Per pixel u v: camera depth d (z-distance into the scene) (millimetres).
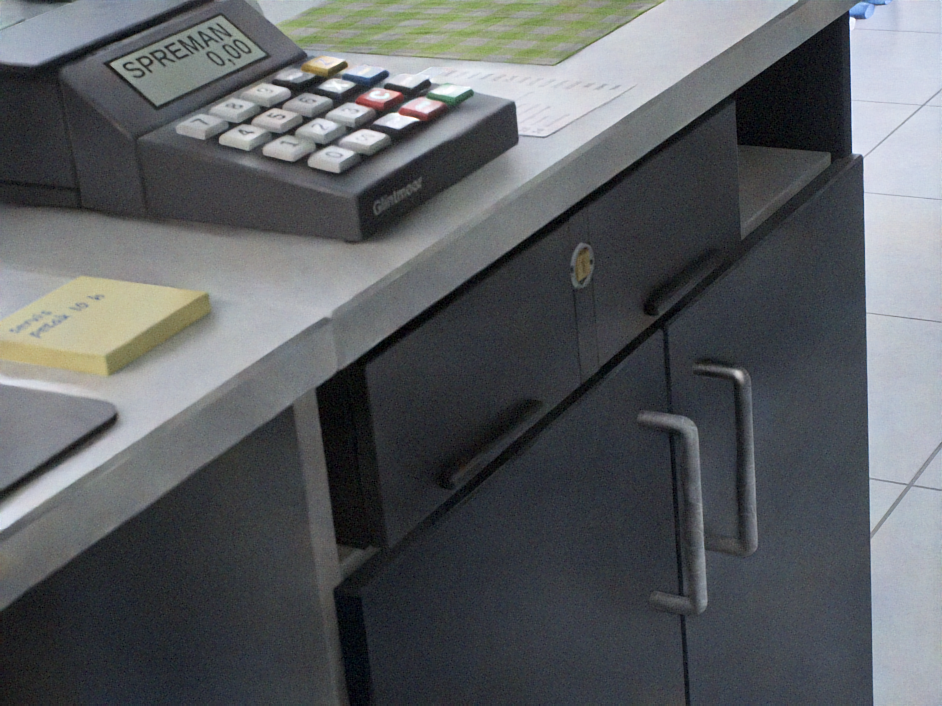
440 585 1062
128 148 1049
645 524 1274
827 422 1535
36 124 1076
